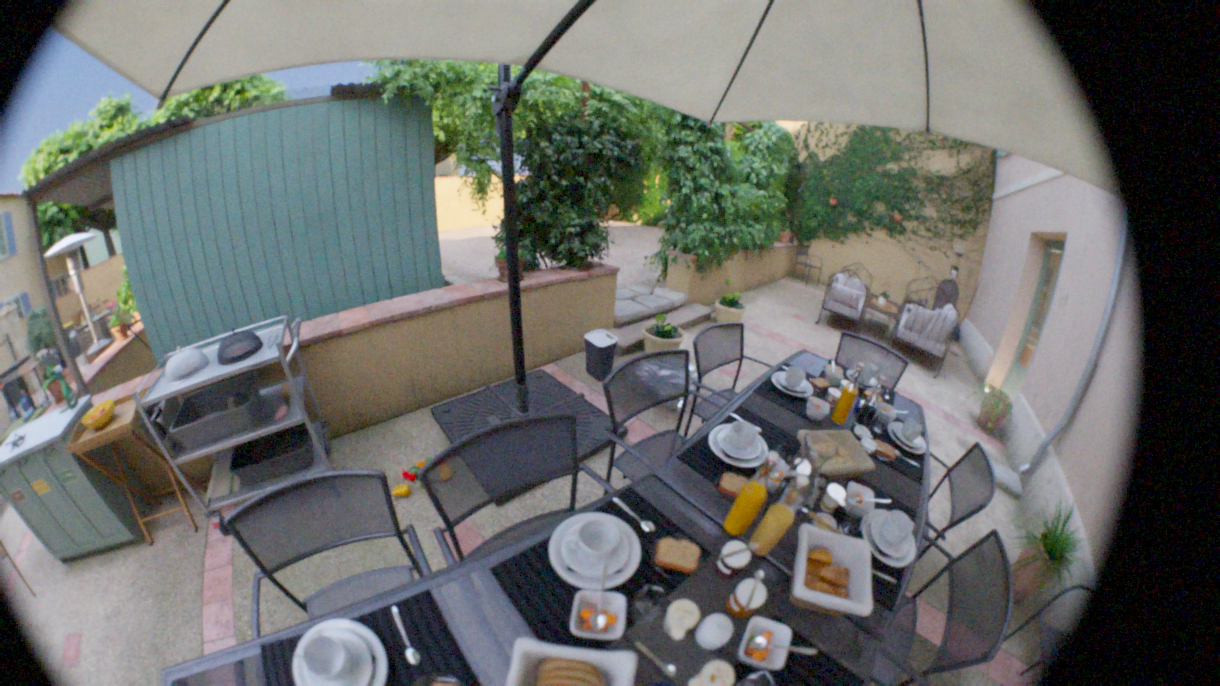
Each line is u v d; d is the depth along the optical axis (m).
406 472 1.818
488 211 11.085
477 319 2.474
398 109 1.977
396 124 2.080
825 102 1.161
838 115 1.215
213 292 1.694
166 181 1.176
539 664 0.465
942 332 2.416
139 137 0.883
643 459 1.120
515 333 1.978
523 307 2.683
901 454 0.848
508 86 1.350
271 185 1.717
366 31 0.741
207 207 1.464
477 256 6.168
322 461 1.622
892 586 0.453
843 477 0.819
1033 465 0.758
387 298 2.602
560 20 0.968
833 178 5.324
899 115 0.889
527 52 1.149
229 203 1.564
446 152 11.836
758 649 0.426
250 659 0.356
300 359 1.712
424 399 2.447
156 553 0.919
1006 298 1.943
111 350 1.645
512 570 0.680
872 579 0.495
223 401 1.408
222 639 0.725
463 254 6.410
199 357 1.201
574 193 2.747
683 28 0.987
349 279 2.351
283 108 1.530
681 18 0.924
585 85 2.337
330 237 2.141
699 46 1.113
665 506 0.836
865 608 0.385
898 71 0.648
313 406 1.927
